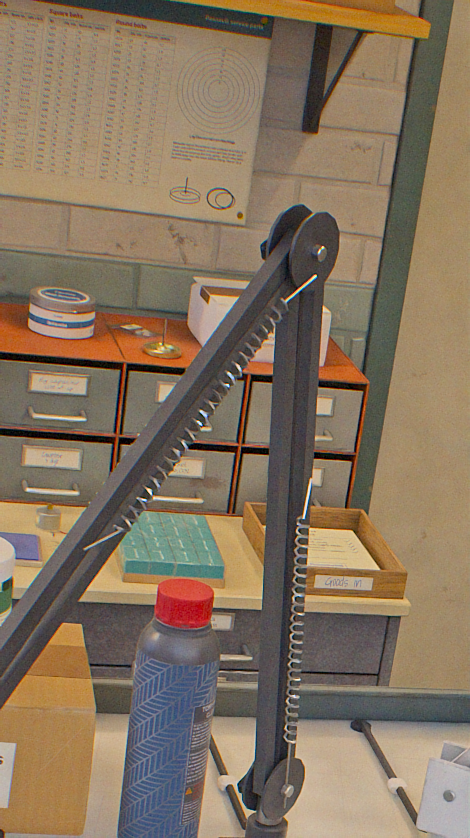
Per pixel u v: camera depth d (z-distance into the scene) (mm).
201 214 2884
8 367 2628
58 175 2797
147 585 2538
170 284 2920
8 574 1182
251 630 2610
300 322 1039
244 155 2863
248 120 2841
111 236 2862
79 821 1220
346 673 2692
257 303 997
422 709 1462
